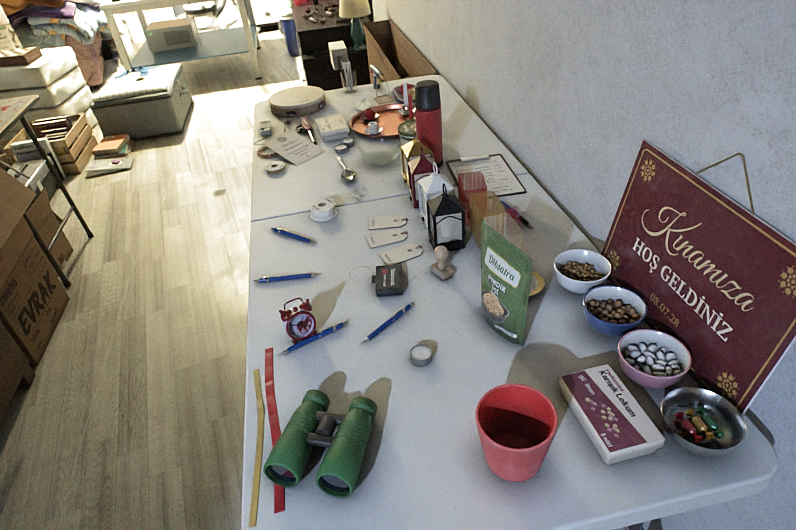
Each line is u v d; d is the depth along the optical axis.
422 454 0.785
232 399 1.858
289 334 0.973
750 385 0.746
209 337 2.120
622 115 1.016
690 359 0.814
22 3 4.288
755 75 0.703
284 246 1.253
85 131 3.664
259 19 5.990
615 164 1.071
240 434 1.738
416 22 2.521
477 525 0.695
